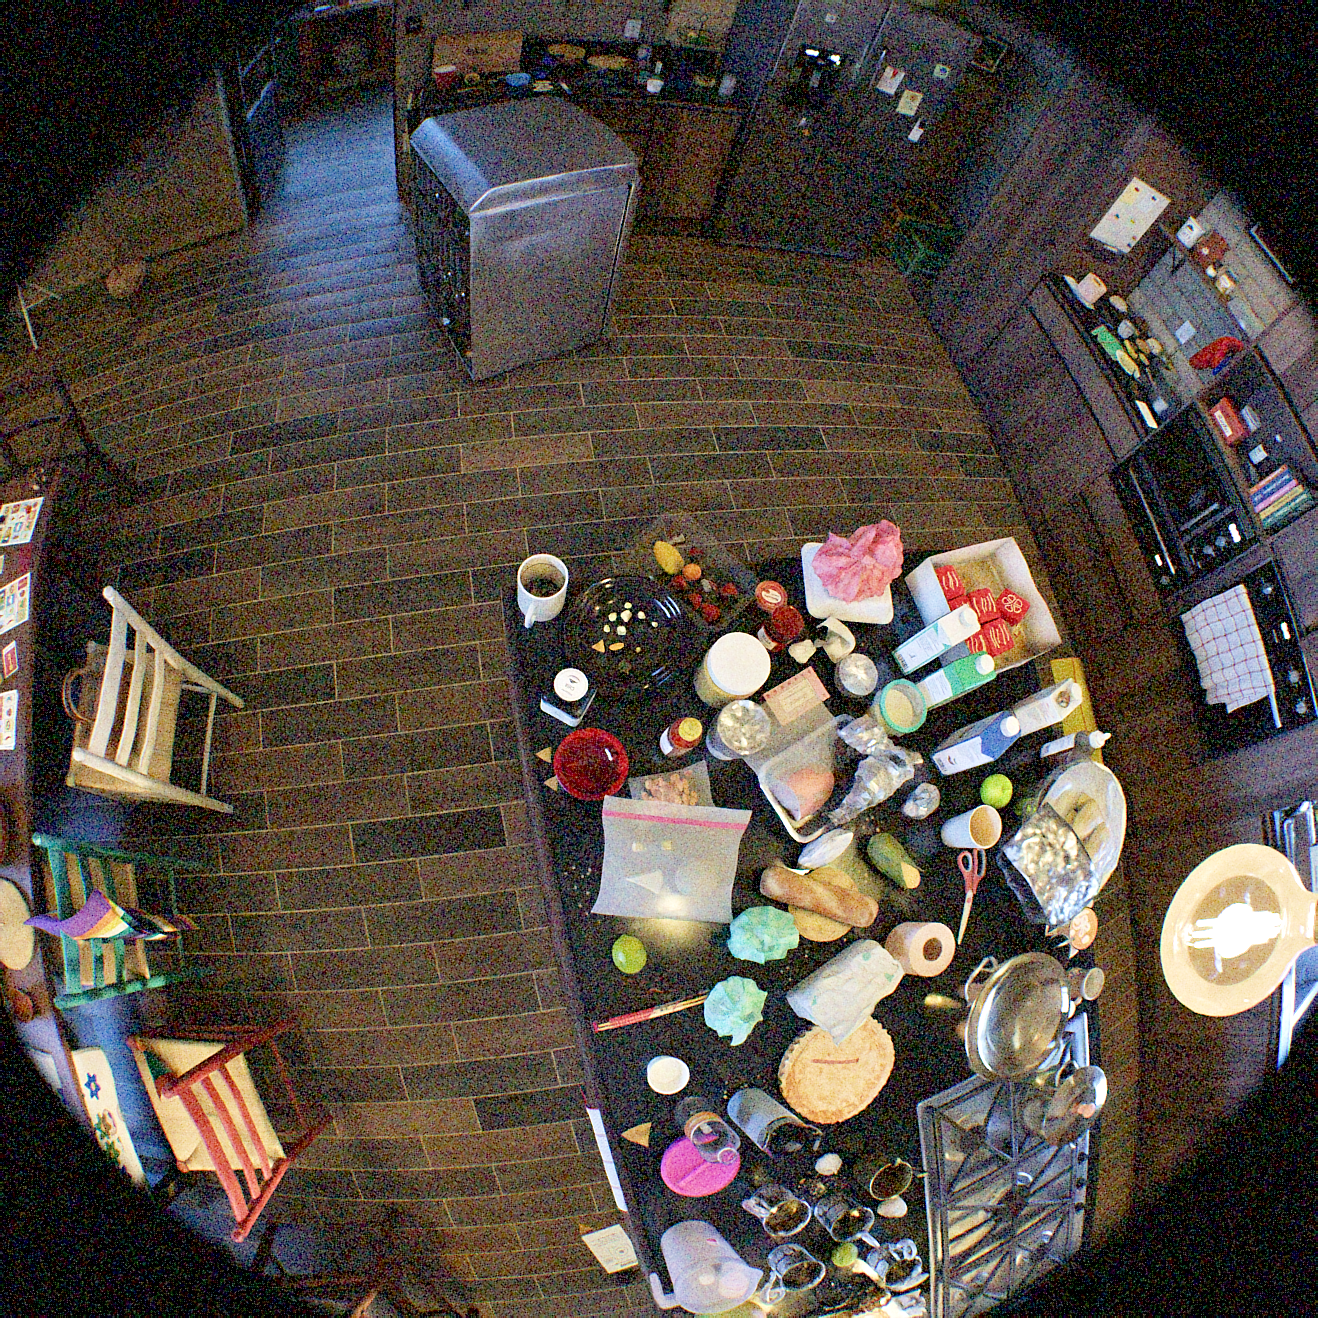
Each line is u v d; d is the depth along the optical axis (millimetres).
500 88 2001
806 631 1378
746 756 1182
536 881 1986
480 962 1870
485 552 2297
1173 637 2088
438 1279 1404
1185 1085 1716
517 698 1254
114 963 1226
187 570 2058
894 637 1415
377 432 2375
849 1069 1079
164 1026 1360
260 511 2186
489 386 2529
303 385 2389
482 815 2020
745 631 1353
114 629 1115
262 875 1807
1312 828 1549
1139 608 2213
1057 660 2619
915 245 3162
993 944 1232
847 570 1251
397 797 1984
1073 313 2182
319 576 2156
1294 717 1451
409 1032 1747
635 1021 1070
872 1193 929
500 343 2350
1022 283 2415
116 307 2367
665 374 2701
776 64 1931
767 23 1847
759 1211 880
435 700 2105
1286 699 1488
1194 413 1713
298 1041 1650
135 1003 1525
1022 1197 992
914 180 3291
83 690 1441
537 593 1291
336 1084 1628
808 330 2973
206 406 2279
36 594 1213
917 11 1556
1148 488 2037
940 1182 987
